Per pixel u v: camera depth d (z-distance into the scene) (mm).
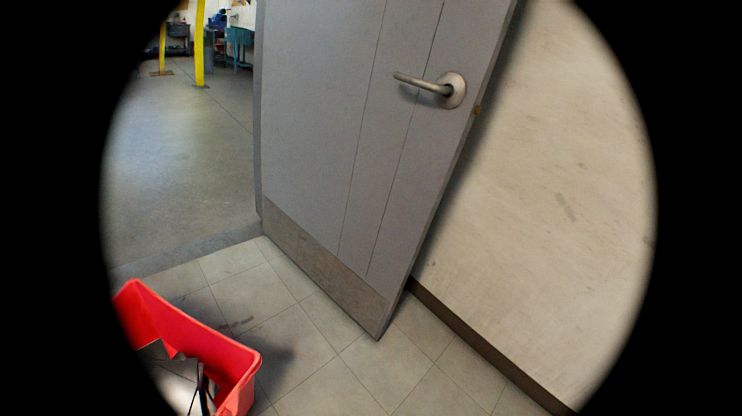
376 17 605
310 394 839
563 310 819
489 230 952
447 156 612
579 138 673
